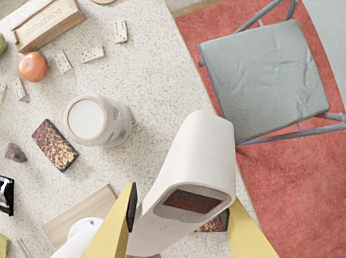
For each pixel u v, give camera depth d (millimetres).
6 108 480
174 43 471
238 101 737
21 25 439
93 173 473
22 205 476
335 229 1176
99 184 472
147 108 471
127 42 474
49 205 475
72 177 474
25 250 471
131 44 474
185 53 471
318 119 1189
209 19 1212
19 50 435
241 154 1199
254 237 109
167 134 470
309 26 1196
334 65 551
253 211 463
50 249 473
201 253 465
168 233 157
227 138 130
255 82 736
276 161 1193
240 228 116
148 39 473
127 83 473
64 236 458
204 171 114
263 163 1195
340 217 1177
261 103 735
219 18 1211
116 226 119
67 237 458
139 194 469
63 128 476
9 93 481
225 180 117
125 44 474
